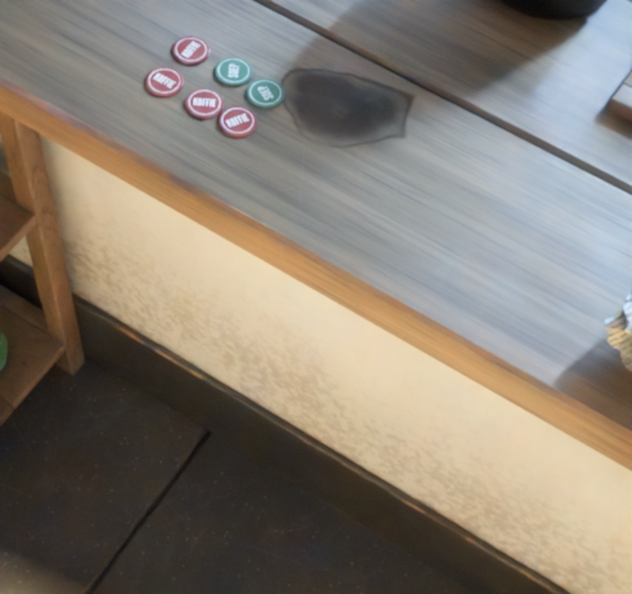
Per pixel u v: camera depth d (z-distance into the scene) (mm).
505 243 763
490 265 752
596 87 843
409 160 793
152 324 1530
